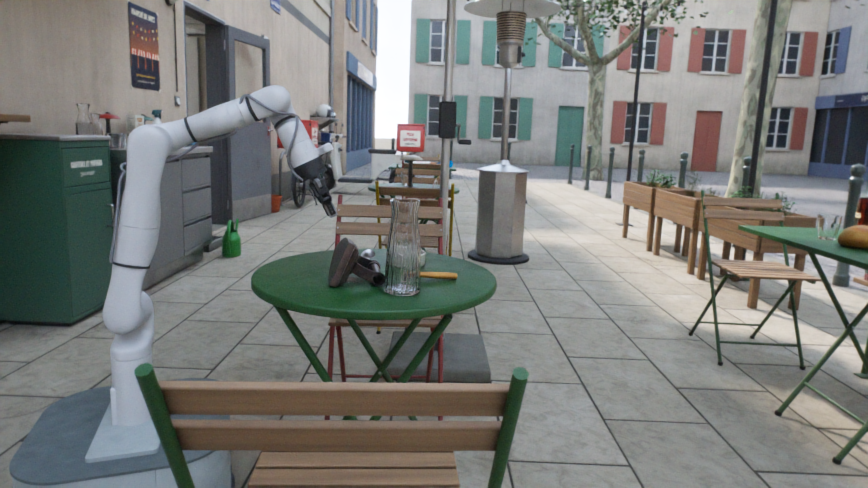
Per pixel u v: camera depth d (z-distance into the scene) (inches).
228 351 104.35
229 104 53.16
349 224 82.36
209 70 229.73
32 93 121.33
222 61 229.10
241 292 142.09
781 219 113.66
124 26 155.63
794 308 108.60
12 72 115.43
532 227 261.52
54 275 111.21
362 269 49.33
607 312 136.38
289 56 327.27
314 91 396.48
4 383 88.54
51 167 107.90
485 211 185.51
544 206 342.98
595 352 110.32
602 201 382.34
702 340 119.40
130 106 160.16
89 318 119.18
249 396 24.02
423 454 40.98
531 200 373.08
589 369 102.15
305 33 363.87
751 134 319.63
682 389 95.26
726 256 177.53
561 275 171.52
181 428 25.19
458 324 123.80
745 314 138.70
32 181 108.38
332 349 77.30
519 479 68.47
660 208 200.81
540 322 127.09
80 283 115.18
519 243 187.60
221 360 100.42
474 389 24.39
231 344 107.76
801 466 73.43
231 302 133.61
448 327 121.60
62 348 103.02
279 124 55.70
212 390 23.71
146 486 49.00
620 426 82.08
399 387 24.24
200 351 103.86
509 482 67.85
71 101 134.33
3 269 111.18
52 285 111.53
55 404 59.11
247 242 204.10
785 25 310.22
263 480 37.29
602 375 99.73
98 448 50.74
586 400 89.82
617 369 102.59
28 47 119.65
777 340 120.86
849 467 73.58
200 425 25.27
